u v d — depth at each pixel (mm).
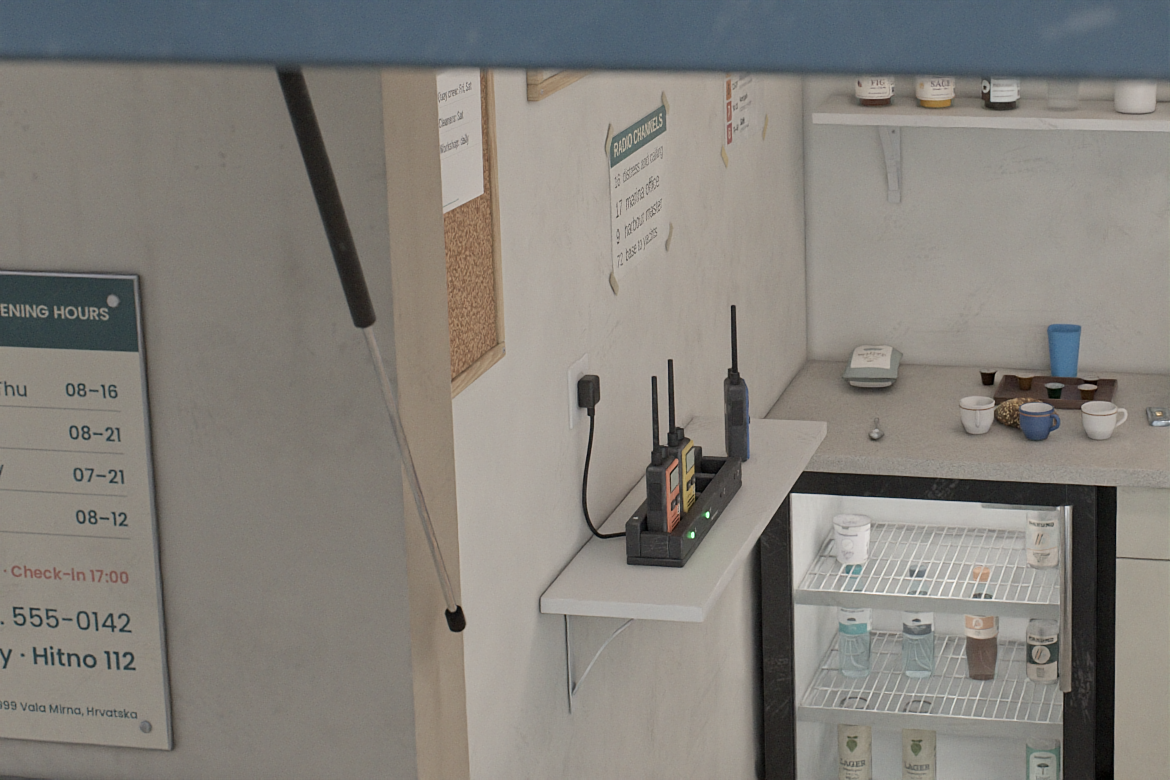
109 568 2026
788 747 4354
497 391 2944
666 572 3200
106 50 657
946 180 4644
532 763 3115
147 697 2044
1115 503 4614
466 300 2798
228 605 2020
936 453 4175
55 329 1991
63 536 2028
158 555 2018
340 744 2026
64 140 1963
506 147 2954
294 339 1960
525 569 3067
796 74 624
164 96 1939
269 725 2035
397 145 1938
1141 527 4151
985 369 4584
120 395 1992
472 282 2817
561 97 3165
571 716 3277
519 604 3047
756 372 4328
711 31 626
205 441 1993
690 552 3250
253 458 1988
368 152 1916
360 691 2013
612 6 630
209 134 1938
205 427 1991
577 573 3200
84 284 1978
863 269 4710
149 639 2033
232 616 2021
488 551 2926
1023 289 4659
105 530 2020
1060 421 4348
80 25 658
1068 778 4267
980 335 4693
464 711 2127
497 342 2906
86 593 2035
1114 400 4472
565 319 3206
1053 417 4222
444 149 2713
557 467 3188
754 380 4314
